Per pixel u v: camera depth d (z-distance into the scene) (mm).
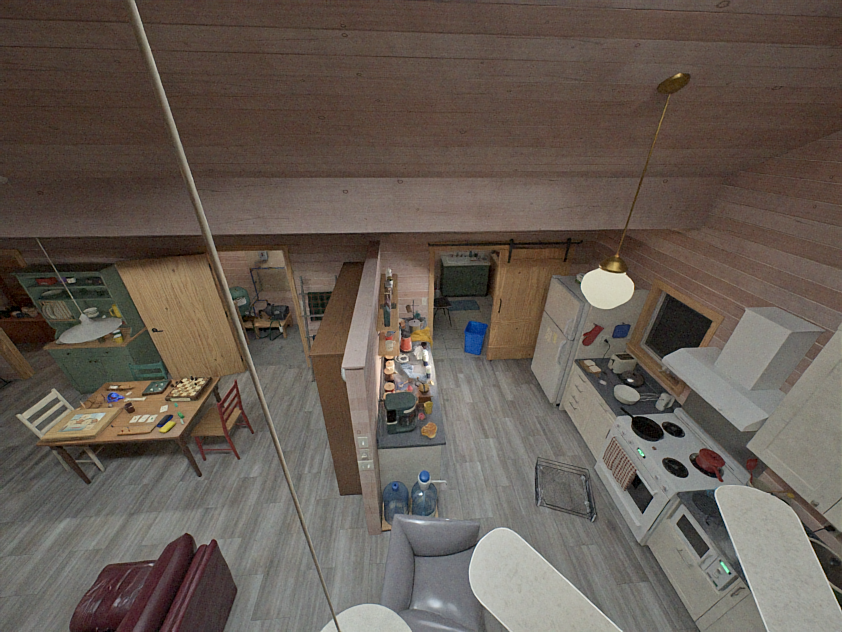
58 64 1282
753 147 2172
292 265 4291
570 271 4670
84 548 2911
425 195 2572
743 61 1381
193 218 2520
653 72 1430
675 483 2564
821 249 2090
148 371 4589
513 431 4083
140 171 2248
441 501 3308
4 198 2347
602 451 3401
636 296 3561
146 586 1958
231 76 1376
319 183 2466
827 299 2068
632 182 2652
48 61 1266
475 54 1297
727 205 2676
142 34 208
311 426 4122
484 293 7260
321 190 2492
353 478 3216
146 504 3254
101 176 2308
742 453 2612
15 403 4414
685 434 2980
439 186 2547
